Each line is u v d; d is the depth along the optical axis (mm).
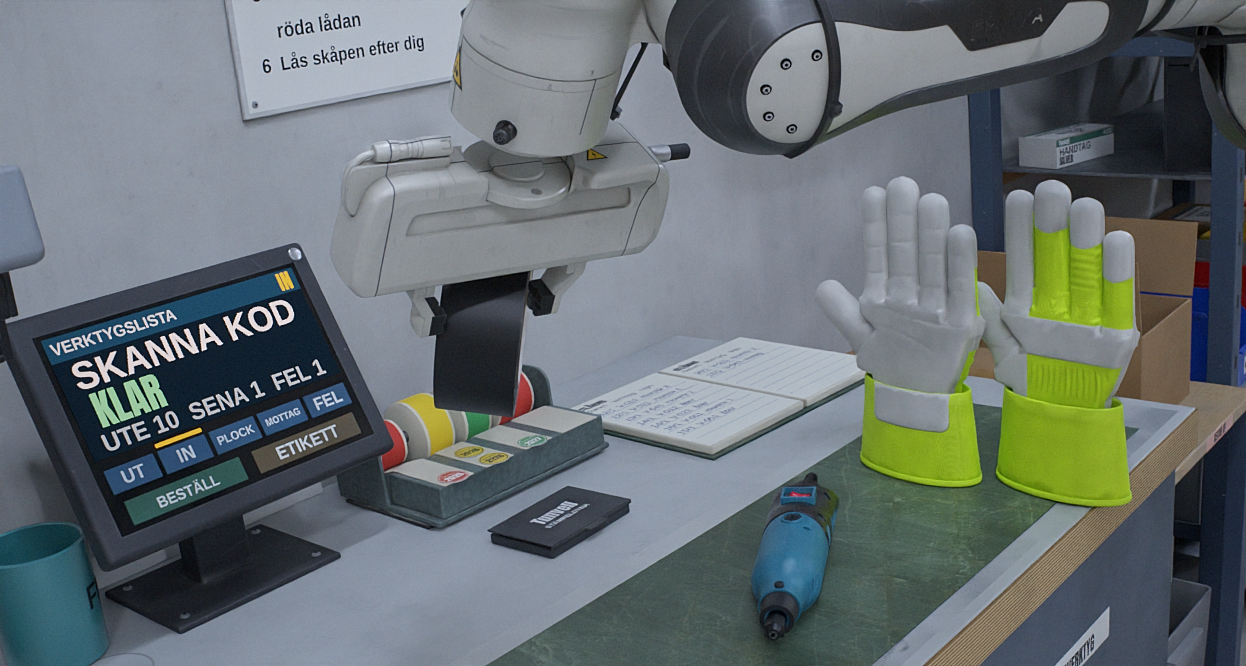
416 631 987
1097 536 1091
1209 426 1842
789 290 1865
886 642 904
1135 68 2782
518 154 712
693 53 608
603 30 668
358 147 1275
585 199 777
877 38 611
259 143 1189
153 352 1004
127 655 985
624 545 1099
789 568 931
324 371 1096
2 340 685
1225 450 2083
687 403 1388
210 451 1005
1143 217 2912
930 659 882
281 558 1119
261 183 1196
